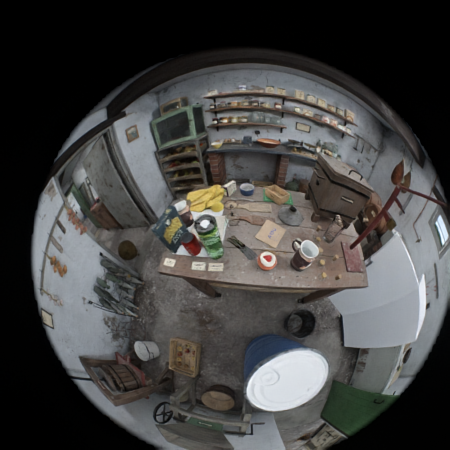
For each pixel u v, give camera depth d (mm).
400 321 264
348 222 598
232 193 786
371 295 639
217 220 635
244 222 675
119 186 981
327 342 1040
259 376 436
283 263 571
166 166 1600
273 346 629
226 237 637
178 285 1396
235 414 552
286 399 335
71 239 309
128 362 554
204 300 1325
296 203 741
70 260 306
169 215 477
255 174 1995
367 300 691
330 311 1203
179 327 1184
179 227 570
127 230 1842
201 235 423
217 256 564
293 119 950
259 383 415
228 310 1277
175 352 1020
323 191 503
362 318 757
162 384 637
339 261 565
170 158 1309
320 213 601
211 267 569
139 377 497
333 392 571
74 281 346
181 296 1340
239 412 592
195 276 554
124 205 1312
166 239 509
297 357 461
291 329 1151
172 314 1246
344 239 623
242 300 1321
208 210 723
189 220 629
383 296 515
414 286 196
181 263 582
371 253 1232
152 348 927
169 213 473
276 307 1276
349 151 1060
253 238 630
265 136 1324
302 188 1838
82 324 306
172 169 1492
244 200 754
